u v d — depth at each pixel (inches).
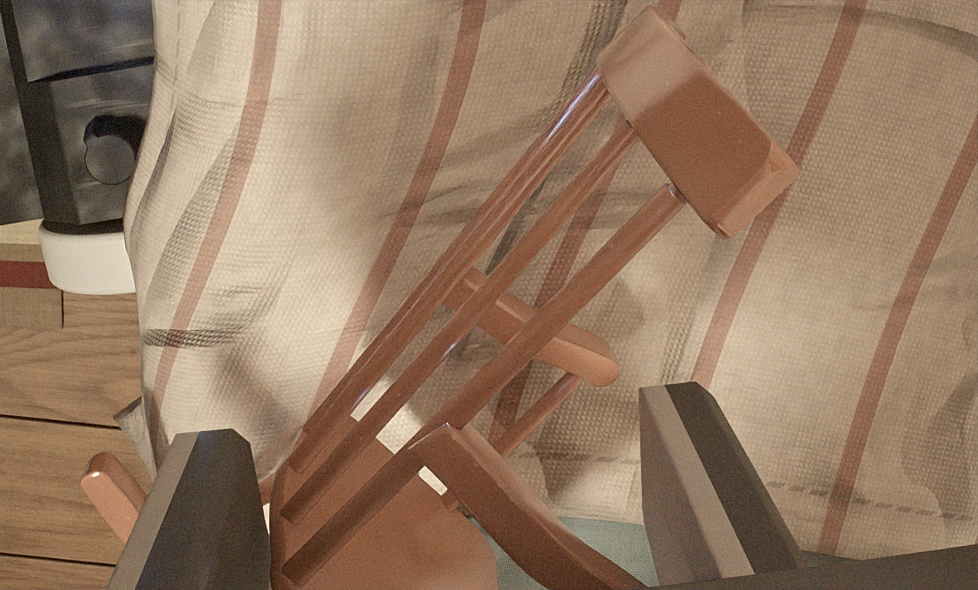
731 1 7.60
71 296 44.20
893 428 8.61
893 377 8.50
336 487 6.75
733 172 4.54
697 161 4.69
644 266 8.05
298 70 7.19
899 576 3.46
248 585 5.53
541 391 8.20
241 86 7.33
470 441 5.29
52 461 46.01
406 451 5.39
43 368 44.88
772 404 8.43
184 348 7.90
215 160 7.52
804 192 8.03
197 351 7.85
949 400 8.60
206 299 7.75
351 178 7.43
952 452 8.73
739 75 7.74
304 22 7.10
